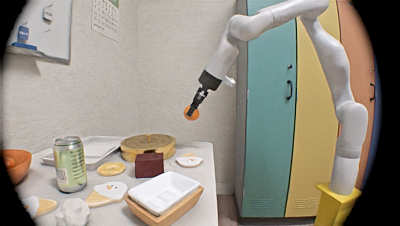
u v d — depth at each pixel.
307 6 0.487
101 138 0.758
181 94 1.543
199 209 0.315
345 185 0.499
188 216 0.296
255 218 1.130
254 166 1.063
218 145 1.537
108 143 0.724
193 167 0.502
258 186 1.071
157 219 0.240
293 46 0.970
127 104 1.388
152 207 0.250
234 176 1.508
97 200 0.318
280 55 0.985
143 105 1.601
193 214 0.301
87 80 0.916
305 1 0.486
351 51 0.917
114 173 0.445
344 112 0.504
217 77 0.533
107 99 1.112
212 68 0.527
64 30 0.719
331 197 0.517
